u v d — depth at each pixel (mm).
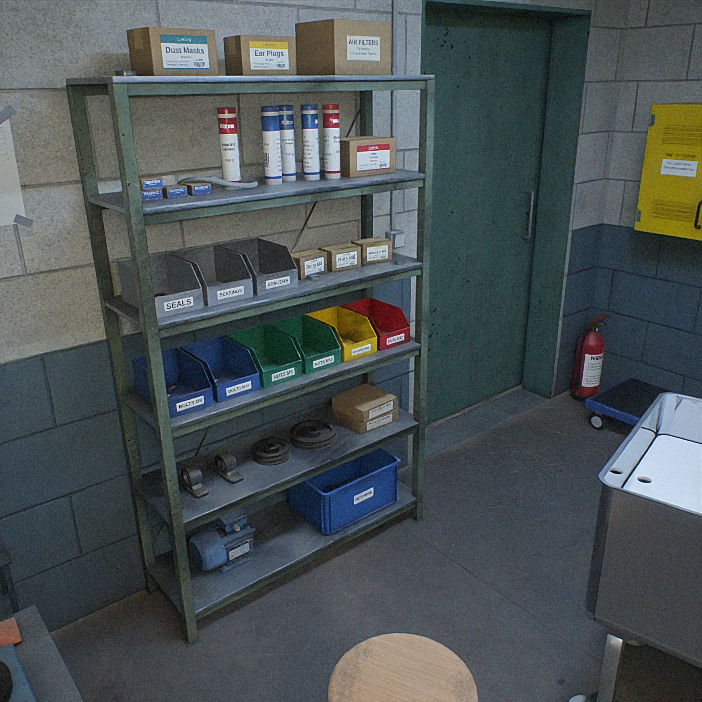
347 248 2364
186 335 2330
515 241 3705
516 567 2598
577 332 3961
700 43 3184
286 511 2759
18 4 1748
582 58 3294
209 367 2338
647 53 3386
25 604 2231
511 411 3825
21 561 2180
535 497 3034
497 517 2899
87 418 2186
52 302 2014
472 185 3359
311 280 2252
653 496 1740
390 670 1475
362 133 2542
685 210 3145
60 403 2115
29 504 2144
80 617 2377
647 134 3204
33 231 1925
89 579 2357
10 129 1814
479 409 3854
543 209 3681
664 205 3222
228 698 2060
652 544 1534
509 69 3294
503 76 3281
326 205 2552
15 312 1955
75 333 2084
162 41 1760
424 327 2557
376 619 2356
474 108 3217
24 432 2069
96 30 1882
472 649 2225
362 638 2276
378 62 2179
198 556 2376
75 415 2157
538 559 2640
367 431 2632
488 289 3673
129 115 1653
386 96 2587
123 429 2244
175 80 1702
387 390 3058
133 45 1807
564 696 2050
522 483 3142
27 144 1853
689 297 3521
